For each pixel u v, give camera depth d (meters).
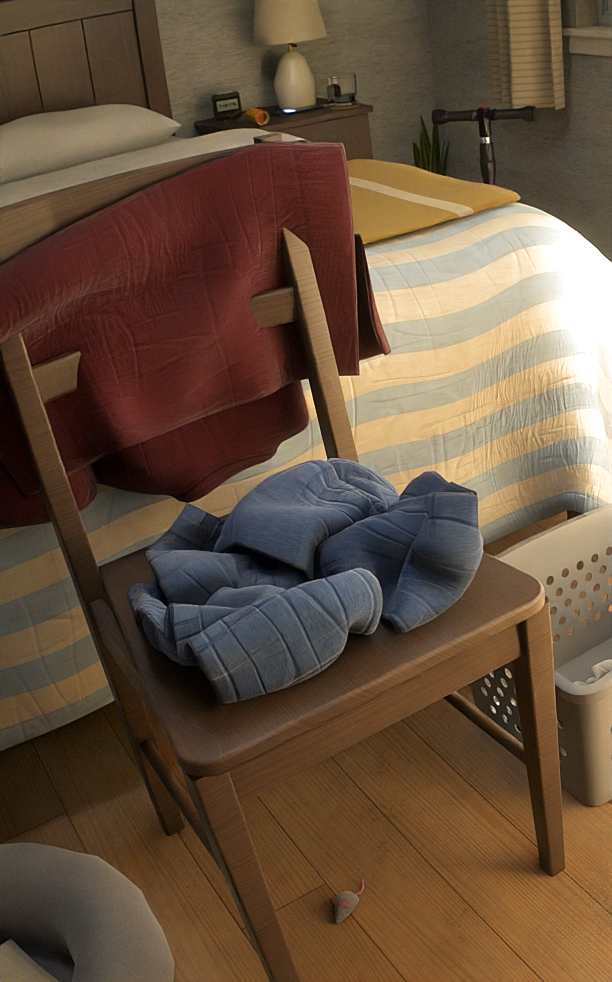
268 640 0.943
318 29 3.092
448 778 1.521
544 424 1.685
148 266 1.134
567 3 3.010
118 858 1.385
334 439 1.324
